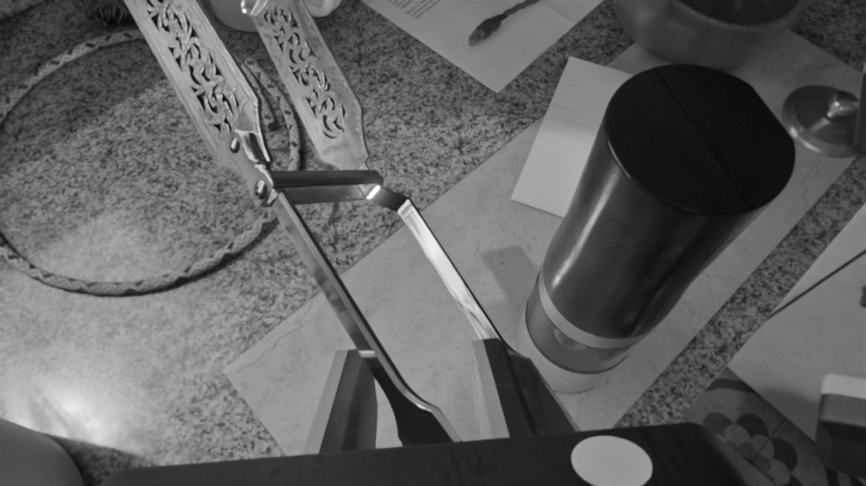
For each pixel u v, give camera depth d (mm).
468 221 403
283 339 364
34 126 445
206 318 373
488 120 447
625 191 174
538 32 490
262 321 373
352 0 508
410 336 365
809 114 437
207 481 84
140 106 454
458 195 413
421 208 411
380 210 410
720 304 375
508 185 417
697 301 376
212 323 372
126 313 375
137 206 412
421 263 389
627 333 250
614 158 172
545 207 406
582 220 208
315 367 356
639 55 475
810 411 1034
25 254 395
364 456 87
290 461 87
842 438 81
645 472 79
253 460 88
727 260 390
